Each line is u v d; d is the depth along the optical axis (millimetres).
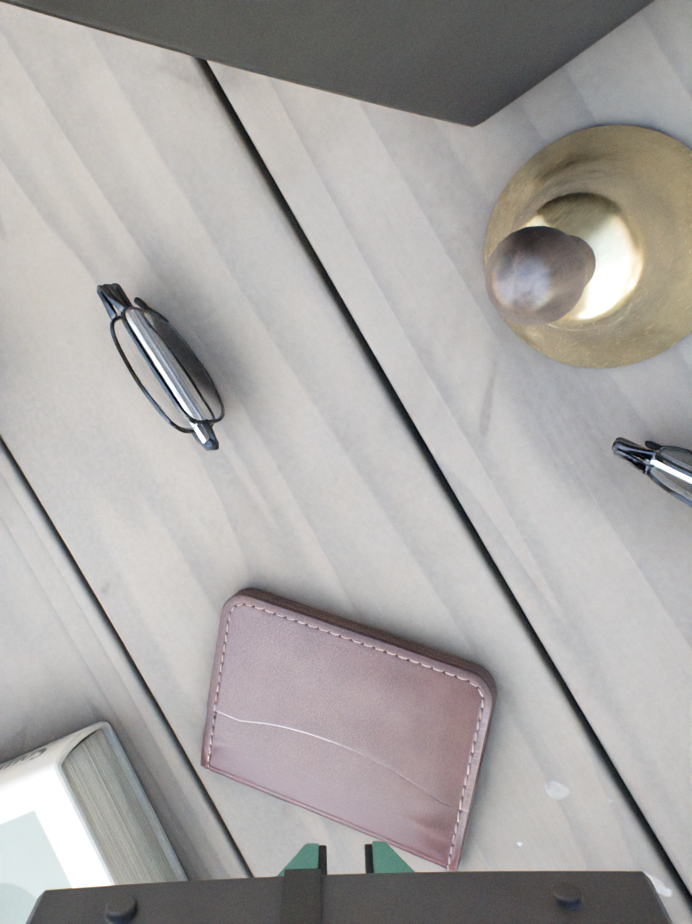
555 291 199
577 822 350
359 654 356
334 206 333
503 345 323
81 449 389
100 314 372
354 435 348
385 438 344
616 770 349
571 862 354
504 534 337
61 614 410
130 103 350
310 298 342
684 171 285
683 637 324
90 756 401
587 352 301
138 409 376
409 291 330
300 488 360
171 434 373
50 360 384
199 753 400
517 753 353
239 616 370
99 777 400
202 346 361
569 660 339
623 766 341
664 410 311
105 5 125
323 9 161
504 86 276
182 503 378
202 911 207
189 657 392
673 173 283
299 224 346
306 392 350
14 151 370
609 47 295
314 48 174
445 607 350
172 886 215
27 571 411
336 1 161
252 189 341
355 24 175
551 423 323
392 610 357
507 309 203
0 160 372
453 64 229
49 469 396
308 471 357
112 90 351
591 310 259
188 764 406
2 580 416
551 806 352
